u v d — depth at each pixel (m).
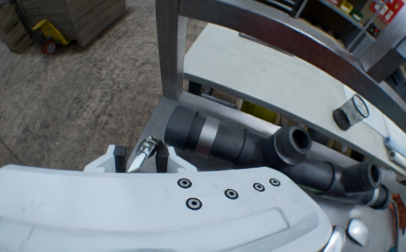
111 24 1.864
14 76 1.281
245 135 0.265
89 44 1.641
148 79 1.503
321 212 0.071
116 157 0.111
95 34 1.704
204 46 0.479
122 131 1.247
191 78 0.434
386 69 0.141
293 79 0.480
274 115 0.884
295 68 0.510
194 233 0.062
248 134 0.263
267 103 0.422
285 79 0.472
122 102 1.358
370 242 0.294
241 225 0.070
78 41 1.529
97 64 1.511
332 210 0.333
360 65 0.174
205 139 0.254
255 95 0.421
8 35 1.084
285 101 0.431
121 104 1.348
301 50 0.190
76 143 1.133
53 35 1.412
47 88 1.295
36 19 1.222
